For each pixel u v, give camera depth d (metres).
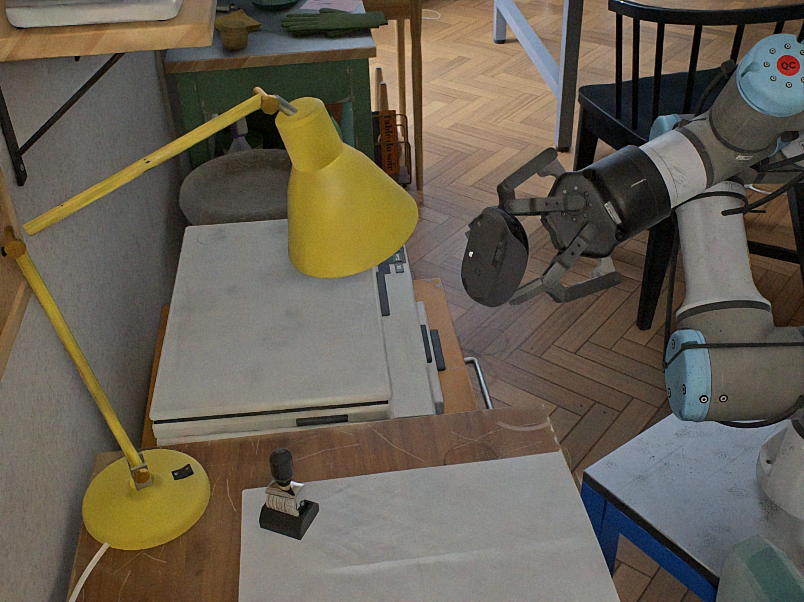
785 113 0.718
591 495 1.000
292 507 0.873
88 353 1.083
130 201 1.425
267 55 1.804
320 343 1.128
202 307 1.199
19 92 0.918
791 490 0.925
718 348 0.851
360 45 1.827
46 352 0.921
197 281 1.249
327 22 1.888
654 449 1.018
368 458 0.972
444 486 0.934
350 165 0.805
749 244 2.462
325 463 0.968
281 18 1.922
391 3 2.634
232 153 1.860
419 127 2.862
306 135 0.773
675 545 0.913
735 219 0.908
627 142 2.302
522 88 3.654
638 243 2.683
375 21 1.884
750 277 0.895
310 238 0.822
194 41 0.774
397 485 0.937
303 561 0.862
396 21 3.078
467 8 4.492
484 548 0.868
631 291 2.486
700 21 1.924
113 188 0.735
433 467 0.956
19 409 0.825
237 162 1.854
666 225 2.236
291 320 1.169
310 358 1.104
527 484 0.933
